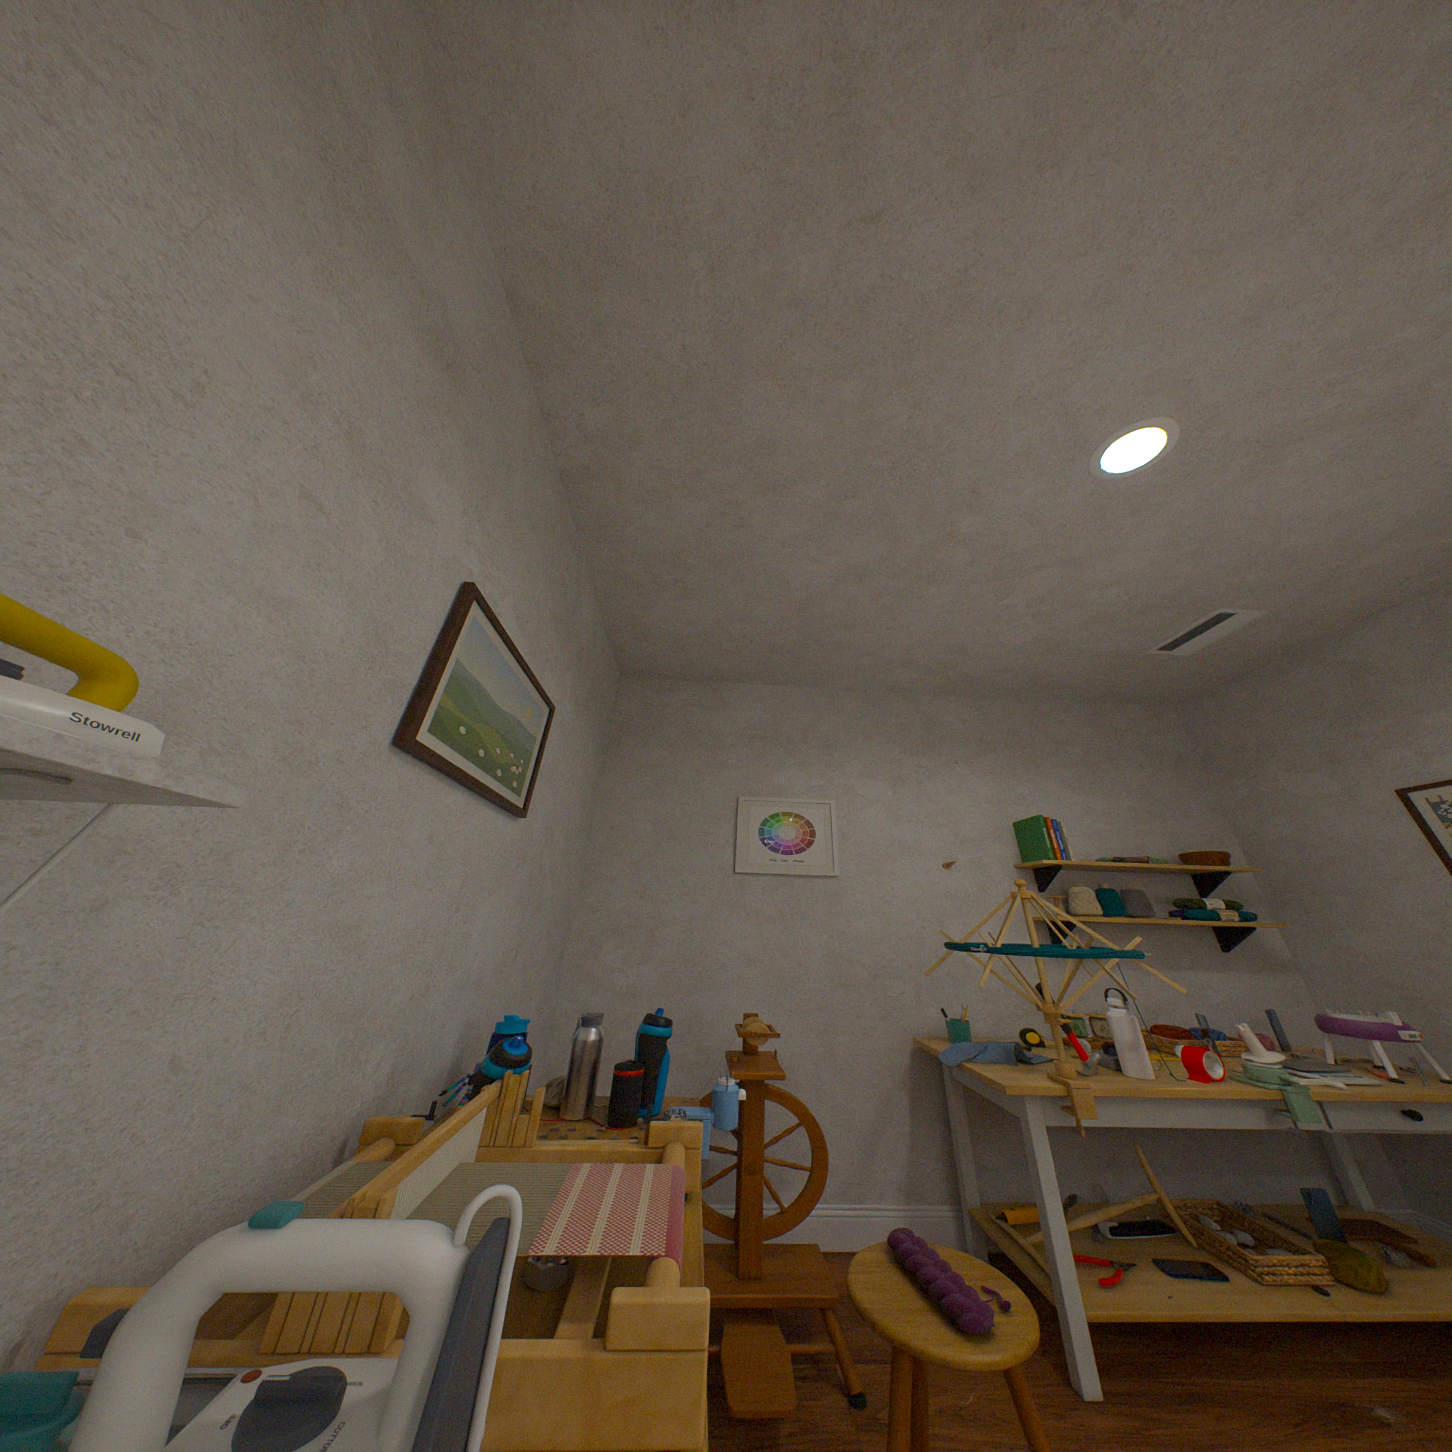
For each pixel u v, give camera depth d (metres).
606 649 2.219
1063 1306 1.165
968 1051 1.586
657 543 1.681
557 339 1.097
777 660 2.402
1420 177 0.826
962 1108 1.704
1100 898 2.082
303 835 0.614
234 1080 0.546
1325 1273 1.282
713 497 1.492
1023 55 0.723
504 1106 0.754
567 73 0.751
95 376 0.380
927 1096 1.789
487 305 0.953
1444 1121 1.392
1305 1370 1.185
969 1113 1.772
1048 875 2.127
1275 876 2.190
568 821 1.819
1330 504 1.450
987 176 0.840
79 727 0.287
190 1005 0.491
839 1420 1.030
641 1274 0.565
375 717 0.728
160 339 0.421
